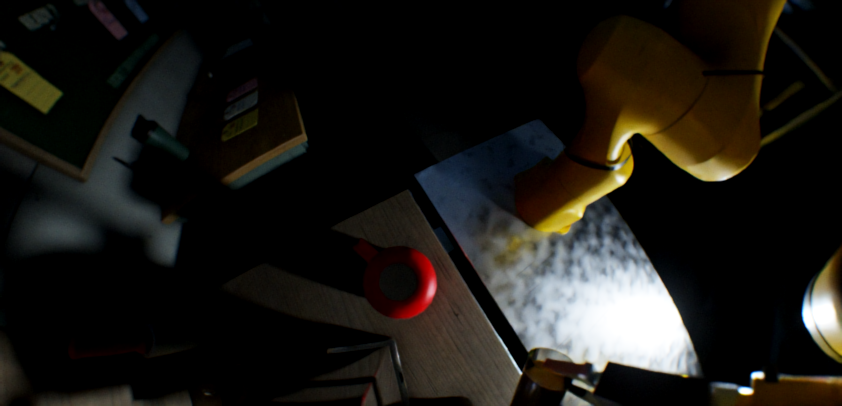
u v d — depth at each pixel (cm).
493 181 46.2
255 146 47.3
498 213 43.1
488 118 172.2
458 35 208.7
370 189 140.1
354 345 30.3
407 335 33.4
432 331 33.9
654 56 10.4
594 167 23.1
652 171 94.8
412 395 28.8
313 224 95.9
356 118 167.5
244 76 63.4
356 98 178.8
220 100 57.4
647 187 129.6
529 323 34.0
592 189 25.9
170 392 18.8
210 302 32.2
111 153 23.9
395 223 42.0
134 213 28.8
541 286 36.9
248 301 33.5
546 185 34.2
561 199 32.0
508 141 51.5
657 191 151.4
